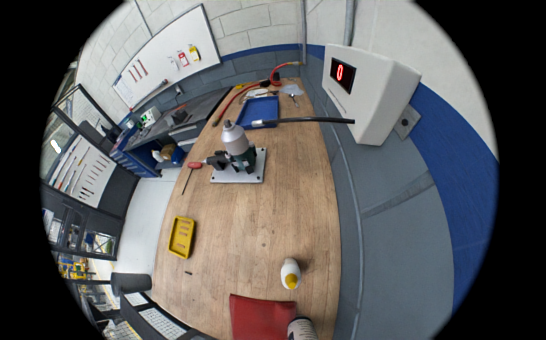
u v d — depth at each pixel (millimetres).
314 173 377
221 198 381
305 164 399
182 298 217
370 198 169
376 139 127
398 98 69
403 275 64
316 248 269
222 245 305
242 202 364
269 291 229
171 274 260
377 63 61
